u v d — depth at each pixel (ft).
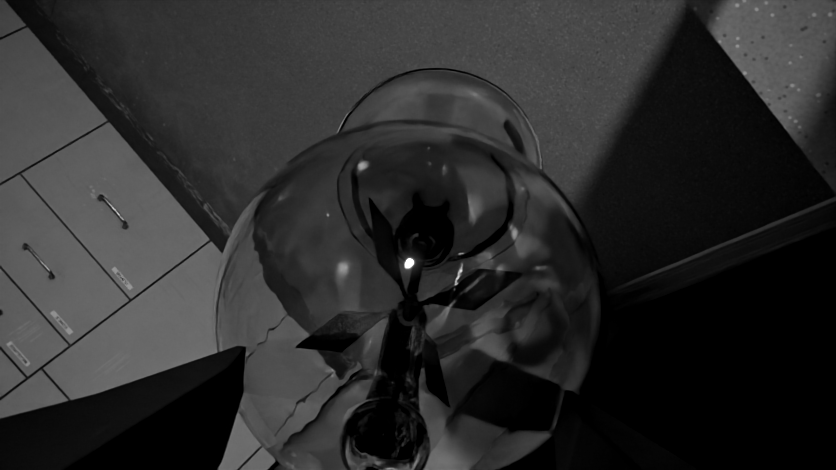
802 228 4.701
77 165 7.811
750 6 1.184
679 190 5.056
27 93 7.801
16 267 7.247
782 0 1.153
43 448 0.304
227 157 7.843
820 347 5.090
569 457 0.461
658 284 5.561
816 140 1.236
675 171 4.998
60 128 7.847
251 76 6.933
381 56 5.914
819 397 5.306
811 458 5.632
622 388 6.369
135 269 7.759
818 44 1.158
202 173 8.277
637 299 5.753
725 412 5.868
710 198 4.958
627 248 5.556
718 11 1.215
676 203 5.122
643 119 4.928
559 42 4.975
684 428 6.209
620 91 4.914
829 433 5.421
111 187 7.904
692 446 6.267
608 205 5.448
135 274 7.744
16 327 7.089
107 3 7.596
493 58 5.334
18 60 7.862
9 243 7.284
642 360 6.070
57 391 7.083
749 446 5.914
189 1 6.865
